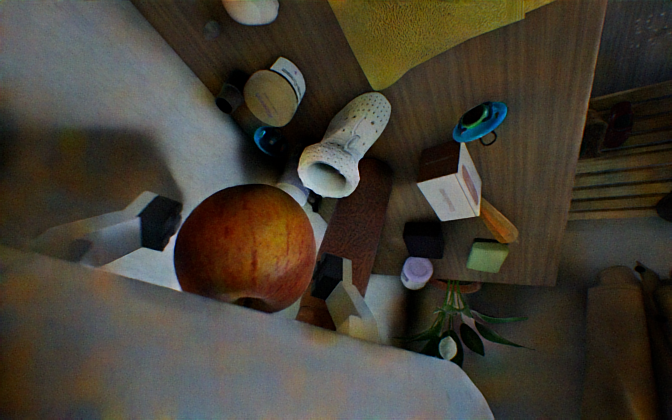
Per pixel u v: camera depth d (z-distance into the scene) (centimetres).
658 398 56.8
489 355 83.3
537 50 23.0
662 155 65.0
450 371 10.0
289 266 11.3
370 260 33.0
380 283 83.5
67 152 25.8
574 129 27.5
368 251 32.9
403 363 9.4
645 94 76.6
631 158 67.8
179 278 11.3
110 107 28.7
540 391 73.1
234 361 7.1
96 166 27.6
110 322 6.6
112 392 5.7
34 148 24.1
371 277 78.5
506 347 82.3
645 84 86.4
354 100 31.2
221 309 8.0
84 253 8.2
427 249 50.7
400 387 8.7
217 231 10.7
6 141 22.7
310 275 12.9
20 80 23.5
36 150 24.2
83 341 6.1
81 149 26.7
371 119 29.5
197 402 6.2
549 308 82.4
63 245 8.1
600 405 62.5
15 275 6.4
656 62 81.2
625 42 79.6
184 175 34.9
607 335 63.3
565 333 77.2
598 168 72.6
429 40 23.5
